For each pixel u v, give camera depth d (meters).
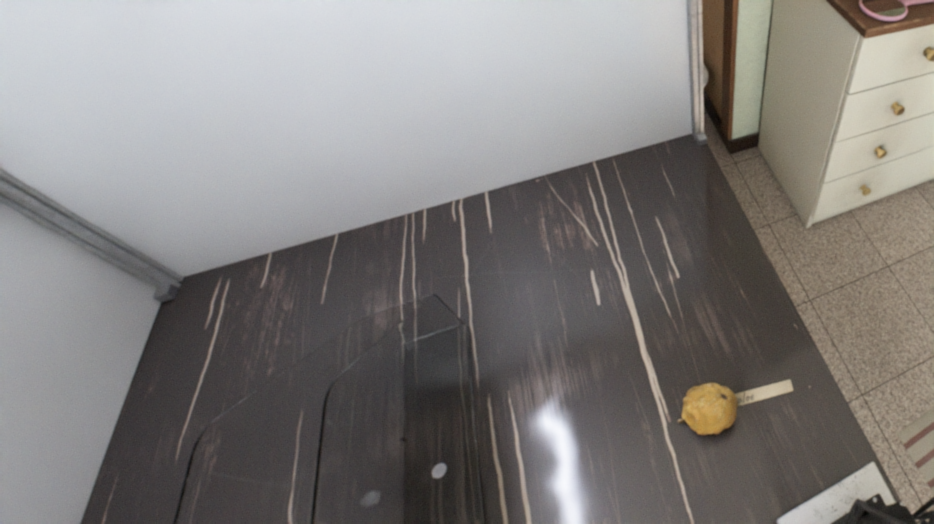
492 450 0.561
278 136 0.600
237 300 0.657
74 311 0.527
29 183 0.500
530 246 0.764
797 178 1.617
